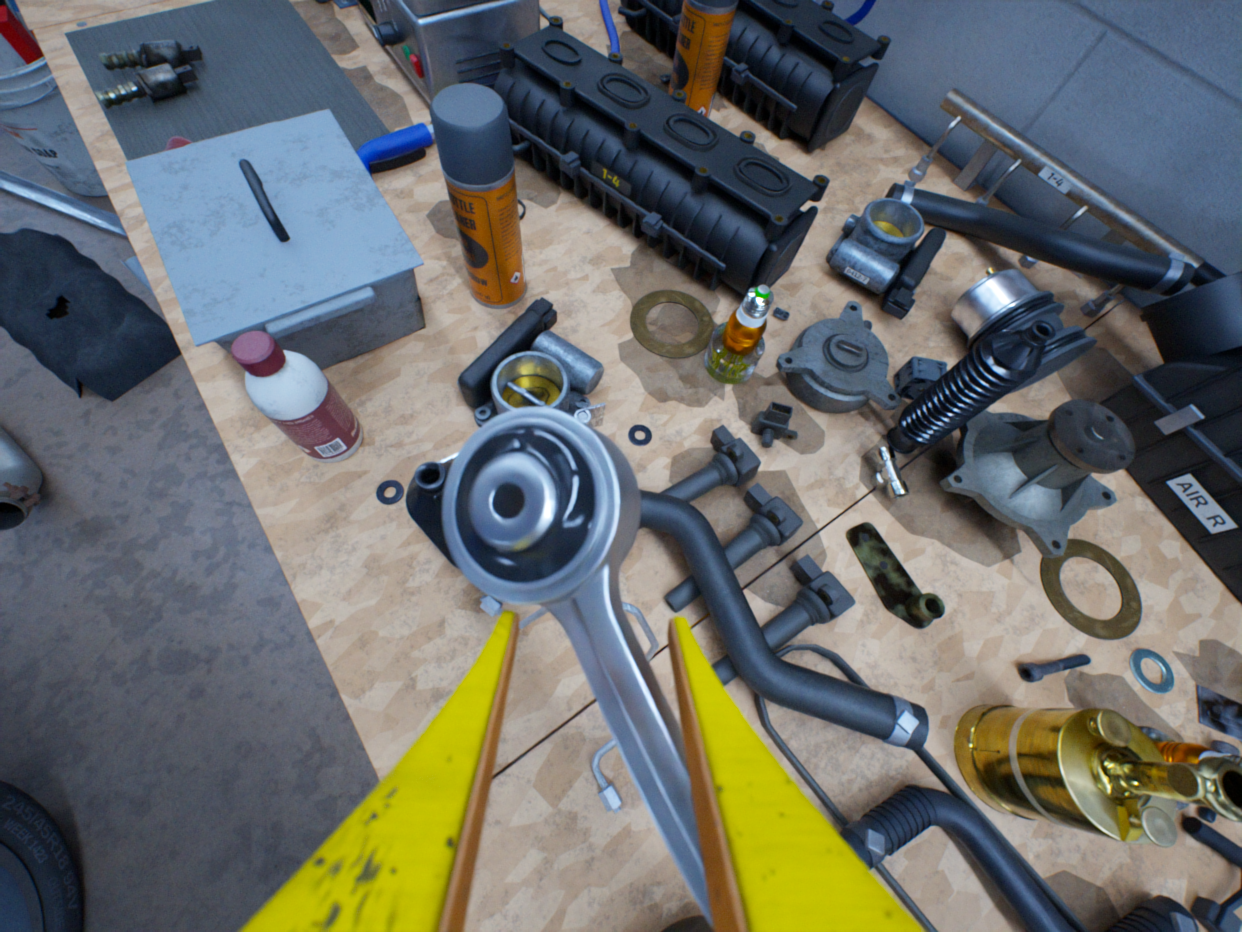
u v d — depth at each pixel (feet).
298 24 2.548
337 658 1.415
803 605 1.483
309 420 1.406
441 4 1.996
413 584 1.511
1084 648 1.593
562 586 0.410
